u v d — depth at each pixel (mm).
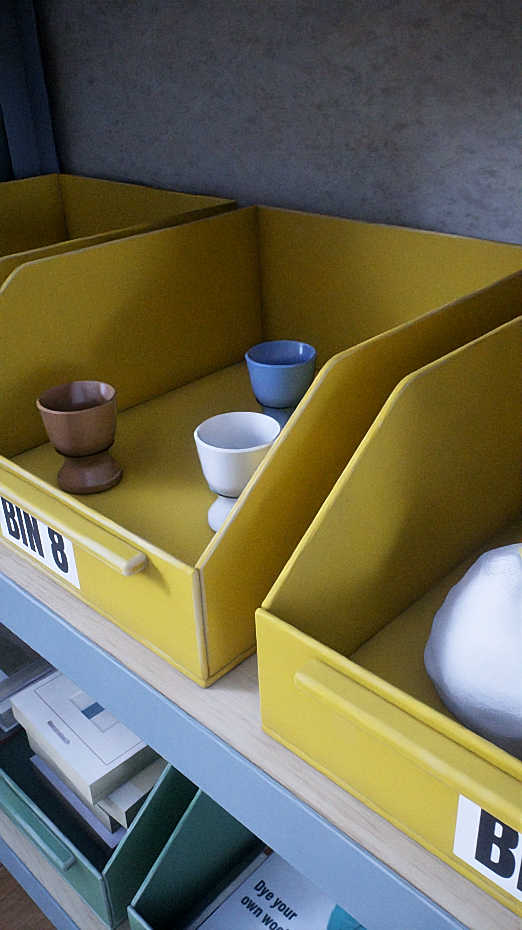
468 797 241
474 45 520
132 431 580
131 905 565
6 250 805
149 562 350
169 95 729
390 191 604
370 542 348
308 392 349
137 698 373
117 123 793
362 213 630
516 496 450
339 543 330
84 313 557
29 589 430
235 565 347
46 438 567
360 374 370
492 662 297
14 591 434
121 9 730
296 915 593
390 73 569
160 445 559
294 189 668
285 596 313
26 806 643
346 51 586
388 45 562
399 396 328
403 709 266
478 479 407
